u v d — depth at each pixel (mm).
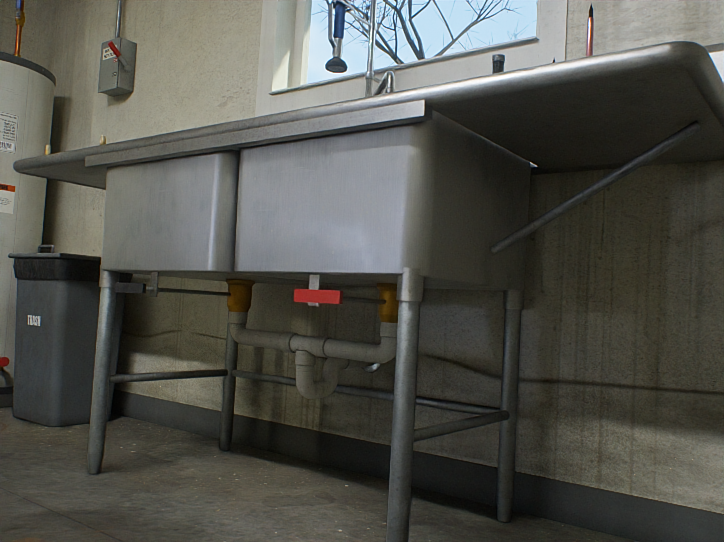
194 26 2680
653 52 964
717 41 1518
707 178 1508
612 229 1625
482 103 1191
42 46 3425
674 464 1501
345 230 1338
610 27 1668
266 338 1851
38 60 3438
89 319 2519
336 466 2065
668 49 953
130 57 2884
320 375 2140
